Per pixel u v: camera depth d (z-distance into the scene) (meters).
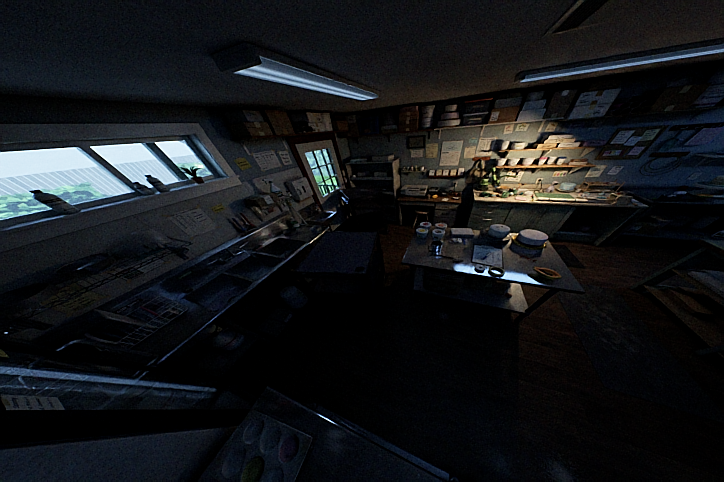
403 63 0.868
